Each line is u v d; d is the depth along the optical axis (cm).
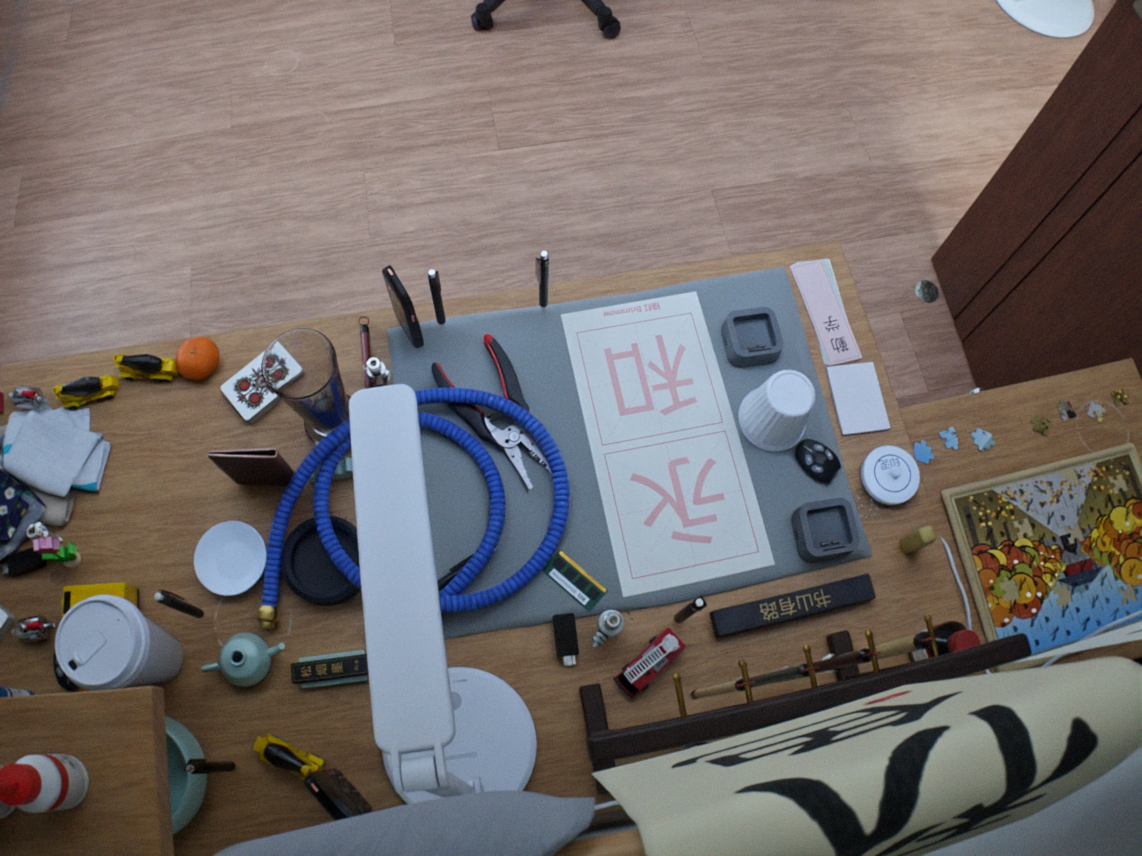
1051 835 38.8
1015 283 162.5
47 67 227.6
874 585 91.9
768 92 219.6
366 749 84.8
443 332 106.6
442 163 209.9
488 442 100.1
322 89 221.2
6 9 239.3
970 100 218.9
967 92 220.2
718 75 222.2
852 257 197.1
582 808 24.0
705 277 110.0
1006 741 23.3
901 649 63.7
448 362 104.7
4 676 87.3
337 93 220.5
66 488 95.1
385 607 58.1
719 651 89.2
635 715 86.3
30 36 233.5
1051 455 111.3
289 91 221.1
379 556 60.3
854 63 224.4
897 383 182.6
